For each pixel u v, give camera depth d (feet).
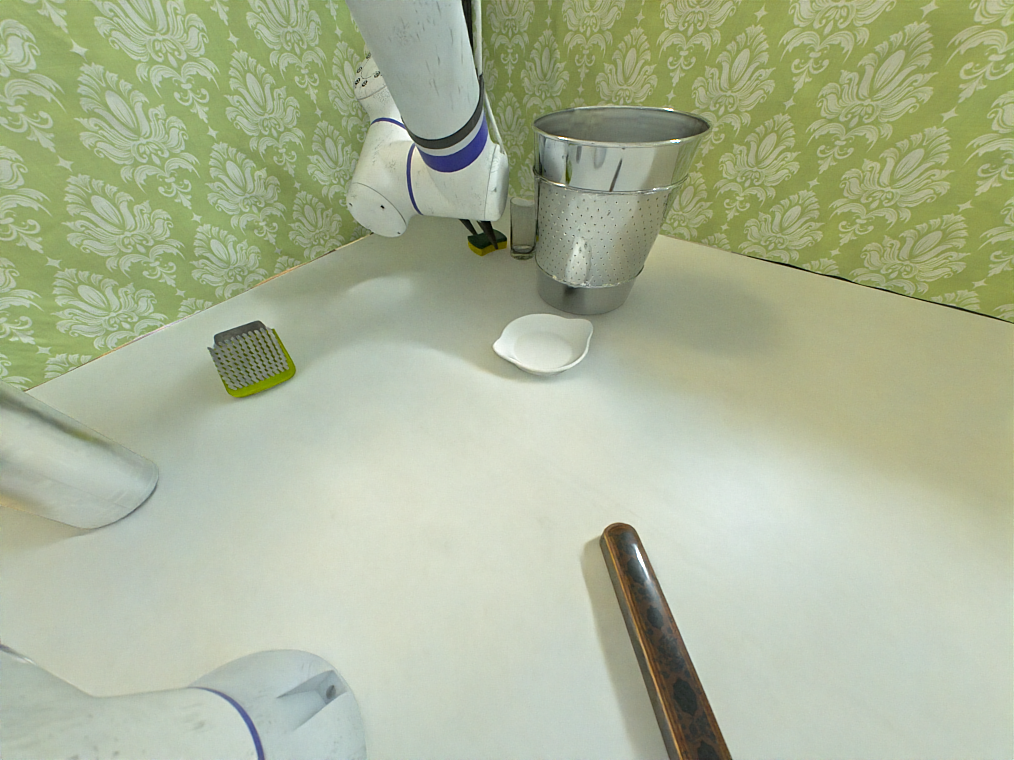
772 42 1.830
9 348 1.689
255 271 2.417
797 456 1.393
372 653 1.006
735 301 2.128
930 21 1.523
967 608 1.031
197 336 2.069
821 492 1.288
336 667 0.987
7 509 1.351
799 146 2.005
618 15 2.146
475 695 0.936
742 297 2.155
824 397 1.594
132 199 1.779
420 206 1.664
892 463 1.358
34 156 1.496
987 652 0.960
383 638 1.029
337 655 1.005
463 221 2.573
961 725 0.866
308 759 0.718
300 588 1.128
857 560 1.129
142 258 1.919
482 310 2.153
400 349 1.925
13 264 1.591
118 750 0.438
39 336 1.753
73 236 1.695
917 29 1.553
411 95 1.054
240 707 0.671
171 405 1.696
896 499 1.261
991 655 0.956
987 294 1.916
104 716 0.471
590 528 1.227
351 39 2.212
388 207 1.597
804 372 1.705
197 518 1.301
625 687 0.937
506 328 1.879
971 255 1.856
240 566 1.180
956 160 1.708
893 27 1.582
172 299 2.115
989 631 0.992
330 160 2.440
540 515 1.265
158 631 1.060
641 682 0.943
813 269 2.324
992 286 1.888
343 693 0.920
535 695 0.932
